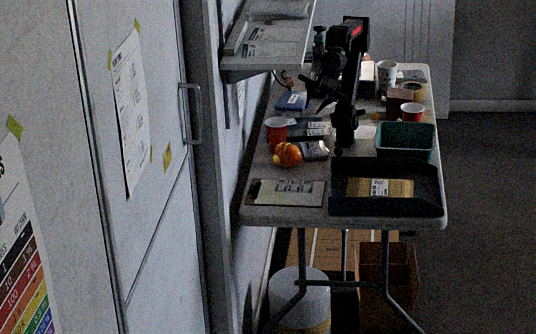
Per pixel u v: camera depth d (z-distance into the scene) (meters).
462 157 4.390
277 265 3.645
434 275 3.534
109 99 1.634
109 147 1.639
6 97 1.084
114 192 1.676
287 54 2.402
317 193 2.680
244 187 2.949
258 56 2.399
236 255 2.800
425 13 4.490
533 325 3.236
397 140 2.924
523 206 3.961
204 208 2.456
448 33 4.528
